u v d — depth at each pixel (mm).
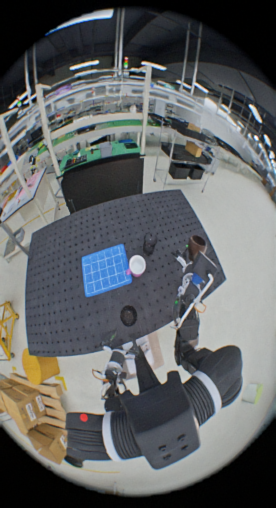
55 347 447
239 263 1598
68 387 765
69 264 667
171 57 1238
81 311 560
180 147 1634
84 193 1069
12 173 1590
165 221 854
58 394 617
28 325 454
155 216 867
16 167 544
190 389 116
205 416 64
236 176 3773
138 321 565
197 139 1311
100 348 490
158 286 649
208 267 258
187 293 278
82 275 646
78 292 602
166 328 1185
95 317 556
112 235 773
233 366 96
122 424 84
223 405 70
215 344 1059
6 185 1329
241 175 4275
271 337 808
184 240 804
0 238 1494
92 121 765
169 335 1150
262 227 2331
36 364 546
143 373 285
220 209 2180
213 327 1163
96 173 983
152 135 4027
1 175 451
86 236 759
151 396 135
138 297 630
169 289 644
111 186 1140
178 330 343
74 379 834
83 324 532
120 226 808
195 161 1613
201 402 84
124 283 643
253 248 1810
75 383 813
